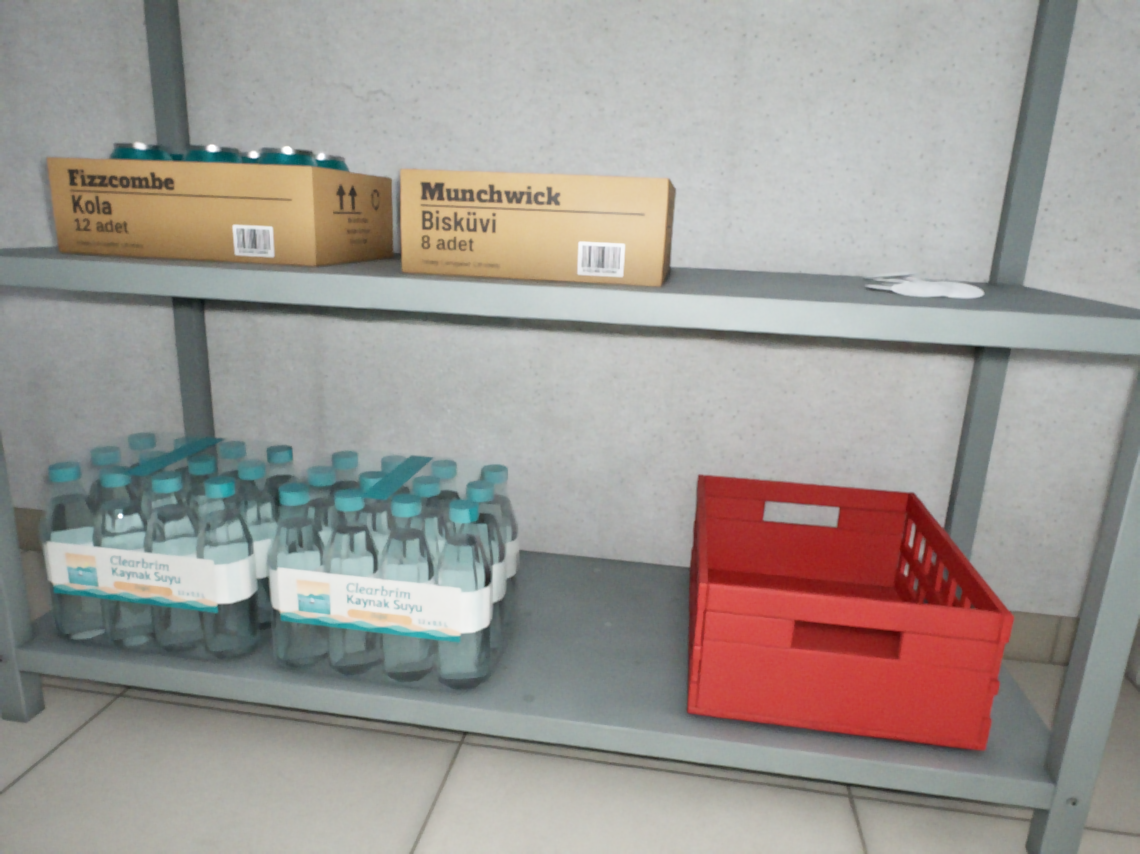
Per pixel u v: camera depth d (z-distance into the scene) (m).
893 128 1.007
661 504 1.188
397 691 0.860
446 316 1.162
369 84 1.092
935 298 0.752
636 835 0.805
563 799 0.851
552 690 0.874
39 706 0.953
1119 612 0.703
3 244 1.241
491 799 0.846
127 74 1.140
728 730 0.818
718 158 1.049
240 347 1.226
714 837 0.807
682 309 0.693
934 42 0.976
